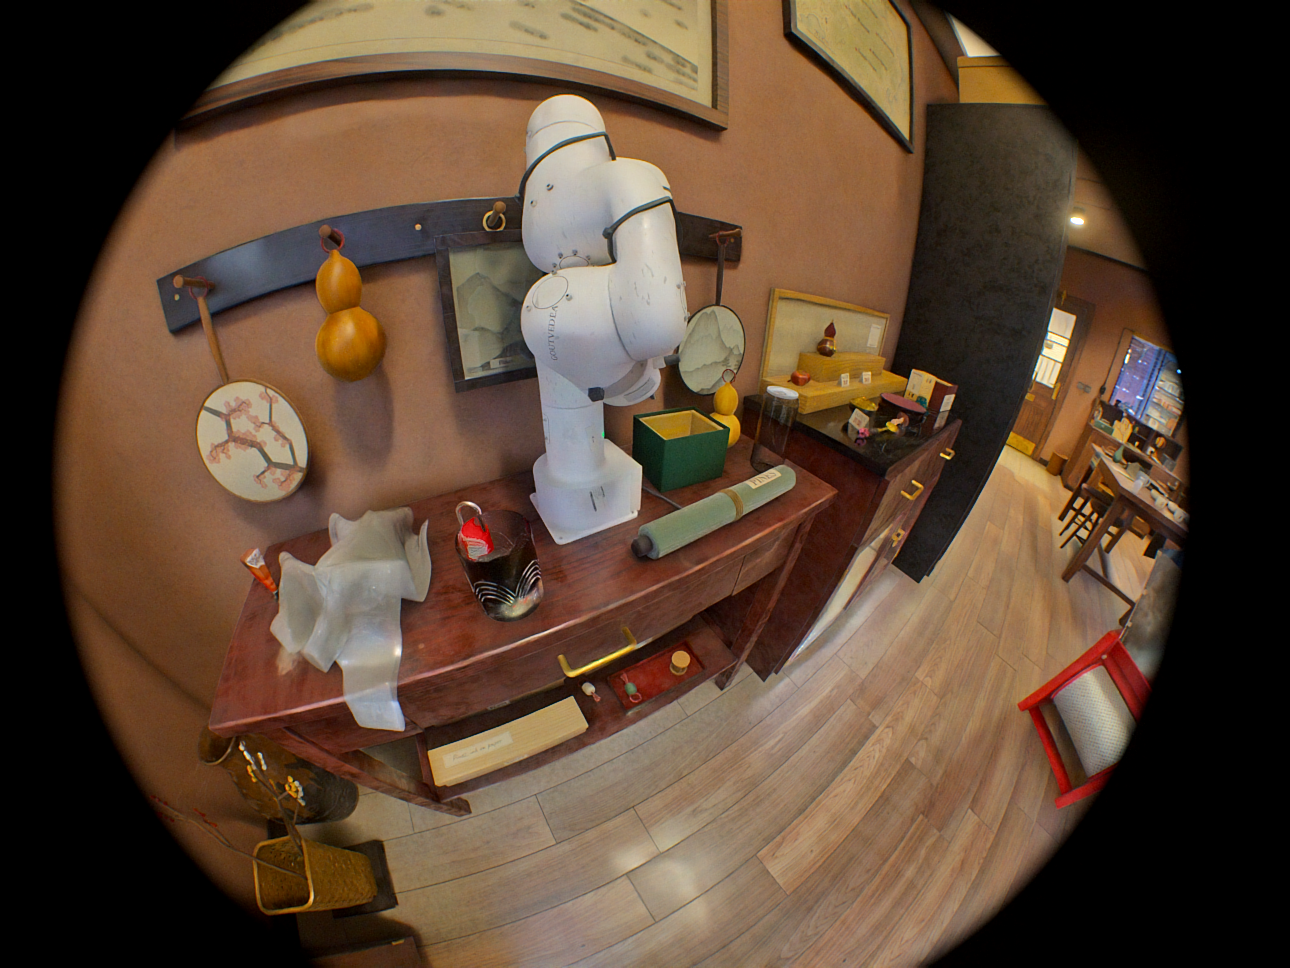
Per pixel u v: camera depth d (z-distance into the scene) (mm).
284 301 288
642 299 197
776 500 533
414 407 460
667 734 868
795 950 307
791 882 463
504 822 627
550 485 432
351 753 335
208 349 246
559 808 676
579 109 197
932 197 745
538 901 458
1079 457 1780
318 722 260
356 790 590
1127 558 1022
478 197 343
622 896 480
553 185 201
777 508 515
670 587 404
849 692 913
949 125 529
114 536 206
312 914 262
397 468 489
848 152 561
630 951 358
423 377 447
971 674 839
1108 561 1071
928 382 808
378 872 411
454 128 283
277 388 332
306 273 279
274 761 381
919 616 1125
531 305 216
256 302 265
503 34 216
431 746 619
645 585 391
